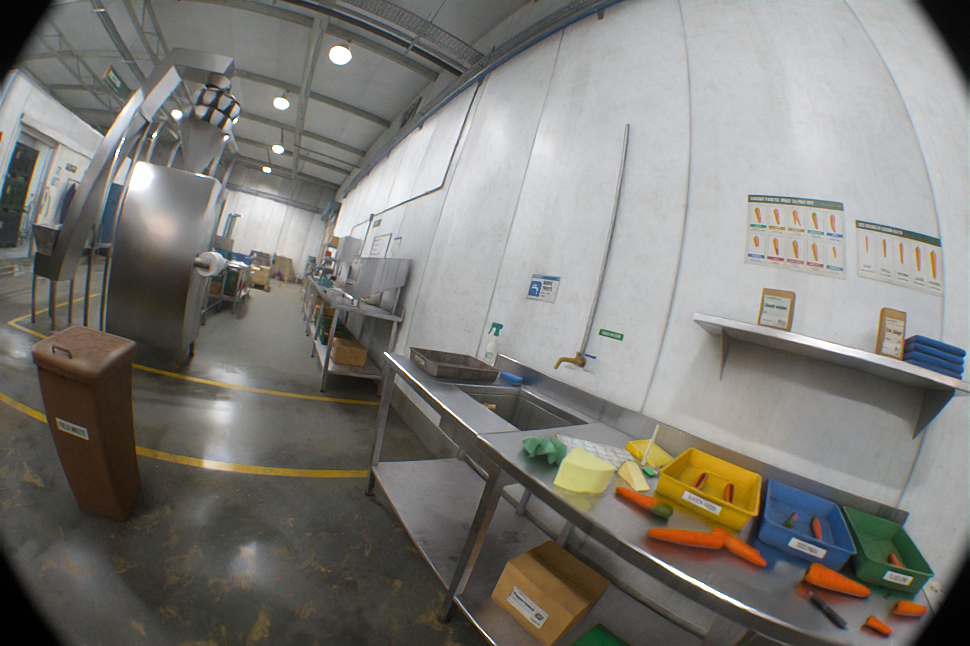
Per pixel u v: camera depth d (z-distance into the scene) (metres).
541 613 0.656
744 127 0.850
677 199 1.124
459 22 3.225
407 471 1.566
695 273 1.034
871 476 0.327
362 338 4.270
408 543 1.238
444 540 1.090
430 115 3.935
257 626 0.473
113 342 0.582
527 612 0.691
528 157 2.012
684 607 0.679
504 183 2.182
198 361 2.152
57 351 0.293
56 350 0.290
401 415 2.796
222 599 0.490
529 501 1.450
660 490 0.634
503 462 0.725
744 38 0.746
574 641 0.607
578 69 1.734
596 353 1.350
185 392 1.595
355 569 0.958
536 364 1.626
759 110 0.778
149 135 6.658
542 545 0.918
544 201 1.806
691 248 1.058
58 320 0.958
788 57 0.580
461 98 3.339
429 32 2.687
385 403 1.499
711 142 0.988
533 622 0.662
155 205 1.412
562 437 0.916
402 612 0.808
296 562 0.856
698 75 1.010
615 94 1.451
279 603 0.619
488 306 2.051
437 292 2.659
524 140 2.089
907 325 0.311
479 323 2.094
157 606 0.265
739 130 0.872
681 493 0.586
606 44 1.535
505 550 1.104
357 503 1.415
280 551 0.870
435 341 2.525
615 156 1.420
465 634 0.765
